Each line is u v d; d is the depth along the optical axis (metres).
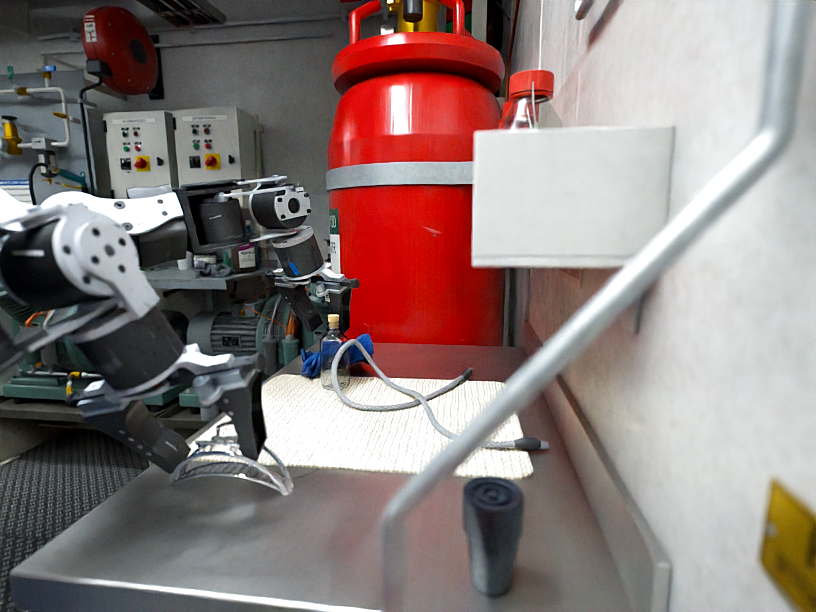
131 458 2.175
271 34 2.147
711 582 0.194
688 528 0.216
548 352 0.159
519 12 1.116
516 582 0.285
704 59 0.209
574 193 0.249
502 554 0.266
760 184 0.166
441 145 0.835
